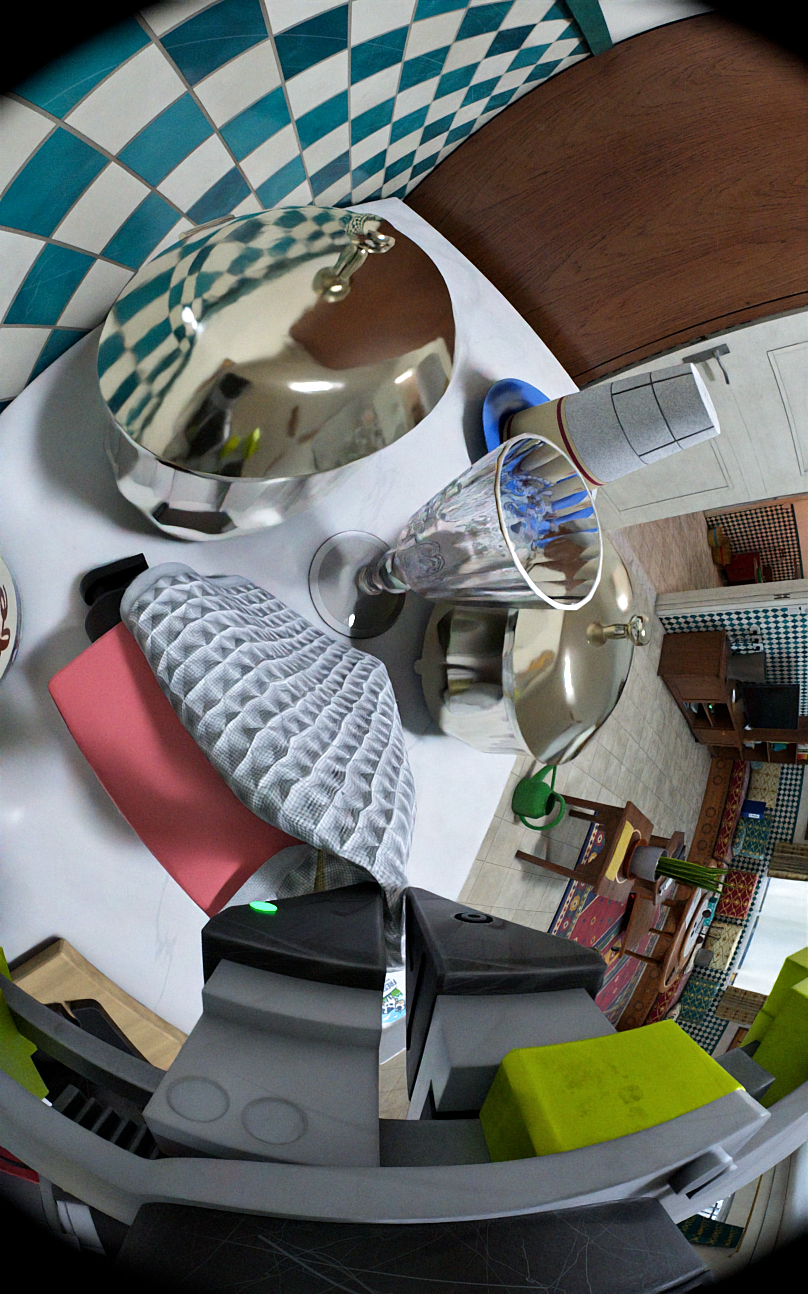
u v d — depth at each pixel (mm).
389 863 91
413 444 302
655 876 1342
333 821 93
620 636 227
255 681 121
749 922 2960
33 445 134
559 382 461
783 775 3607
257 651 134
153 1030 134
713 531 4108
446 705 252
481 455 351
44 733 145
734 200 160
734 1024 2227
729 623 2395
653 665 2651
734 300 284
